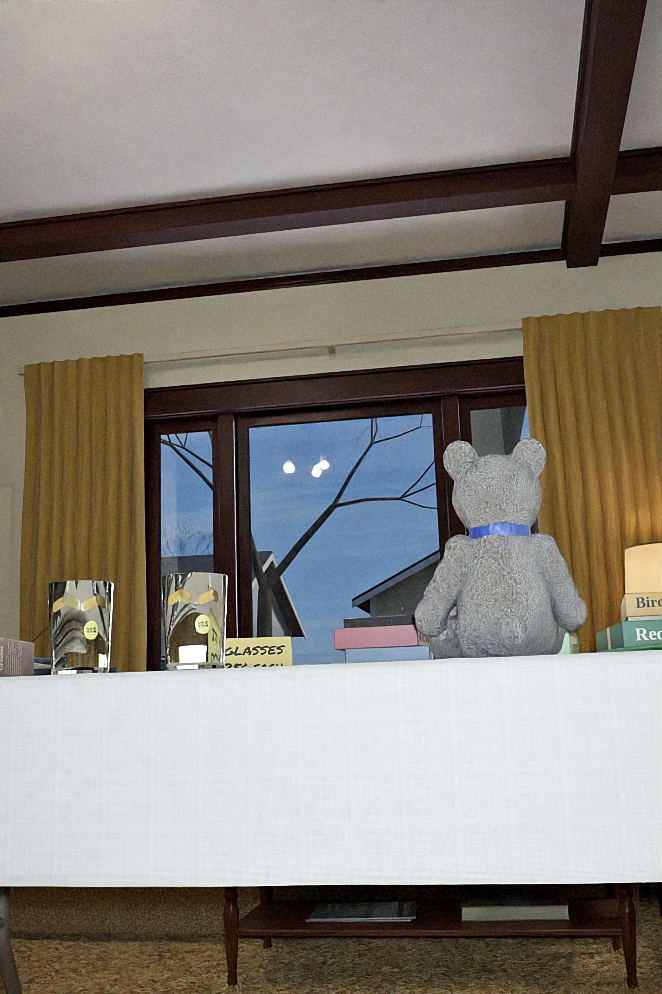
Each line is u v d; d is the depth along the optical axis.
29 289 4.710
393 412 4.540
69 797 1.029
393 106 3.357
